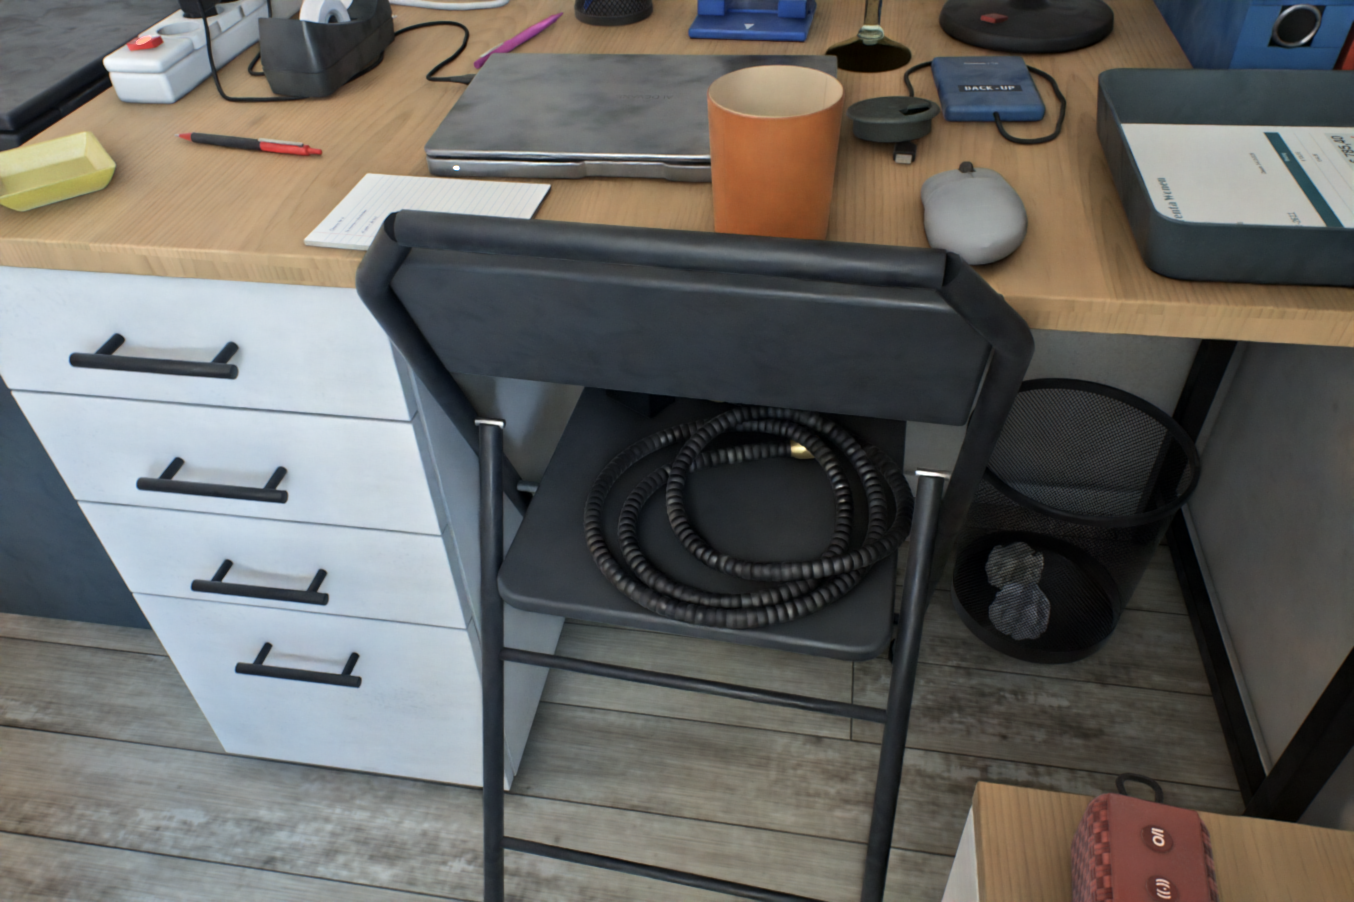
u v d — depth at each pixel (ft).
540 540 2.835
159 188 2.535
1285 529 3.740
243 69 3.158
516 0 3.584
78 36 3.352
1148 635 4.338
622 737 4.056
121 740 4.152
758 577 2.613
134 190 2.531
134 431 2.796
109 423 2.791
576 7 3.380
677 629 2.606
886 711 2.703
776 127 1.925
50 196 2.460
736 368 2.188
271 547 3.039
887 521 2.836
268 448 2.748
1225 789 3.792
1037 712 4.069
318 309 2.393
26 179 2.563
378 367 2.482
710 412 3.243
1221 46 2.642
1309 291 1.972
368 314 2.376
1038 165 2.435
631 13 3.322
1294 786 3.069
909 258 1.702
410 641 3.243
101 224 2.398
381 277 2.042
